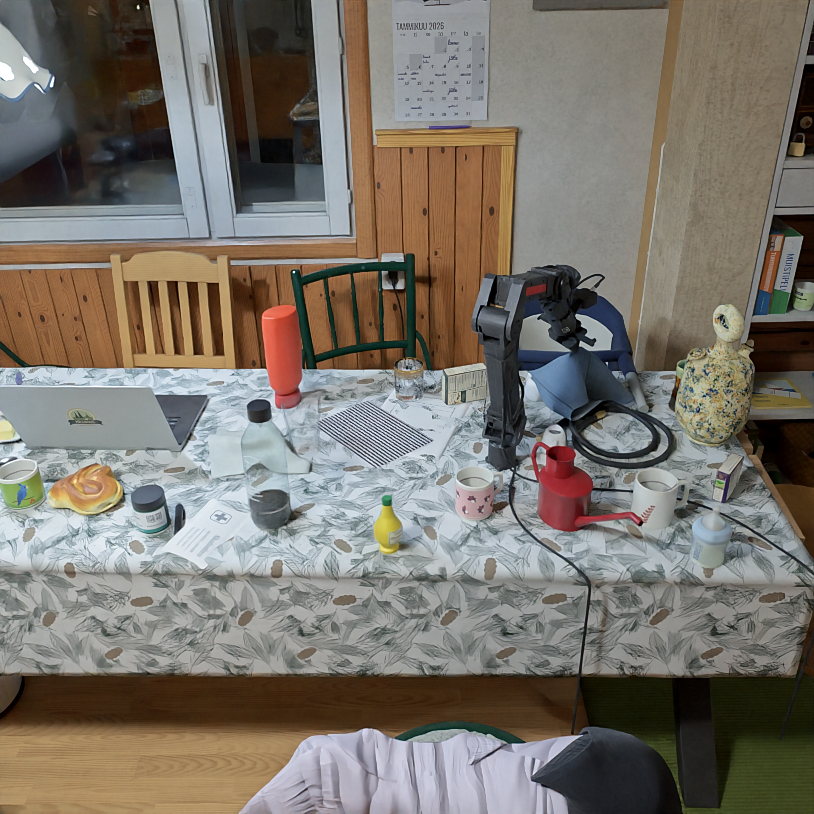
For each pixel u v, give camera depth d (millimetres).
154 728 2100
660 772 987
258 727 2097
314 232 2715
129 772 1990
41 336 2913
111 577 1550
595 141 2593
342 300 2848
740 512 1628
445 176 2633
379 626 1582
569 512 1560
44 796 1938
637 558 1507
